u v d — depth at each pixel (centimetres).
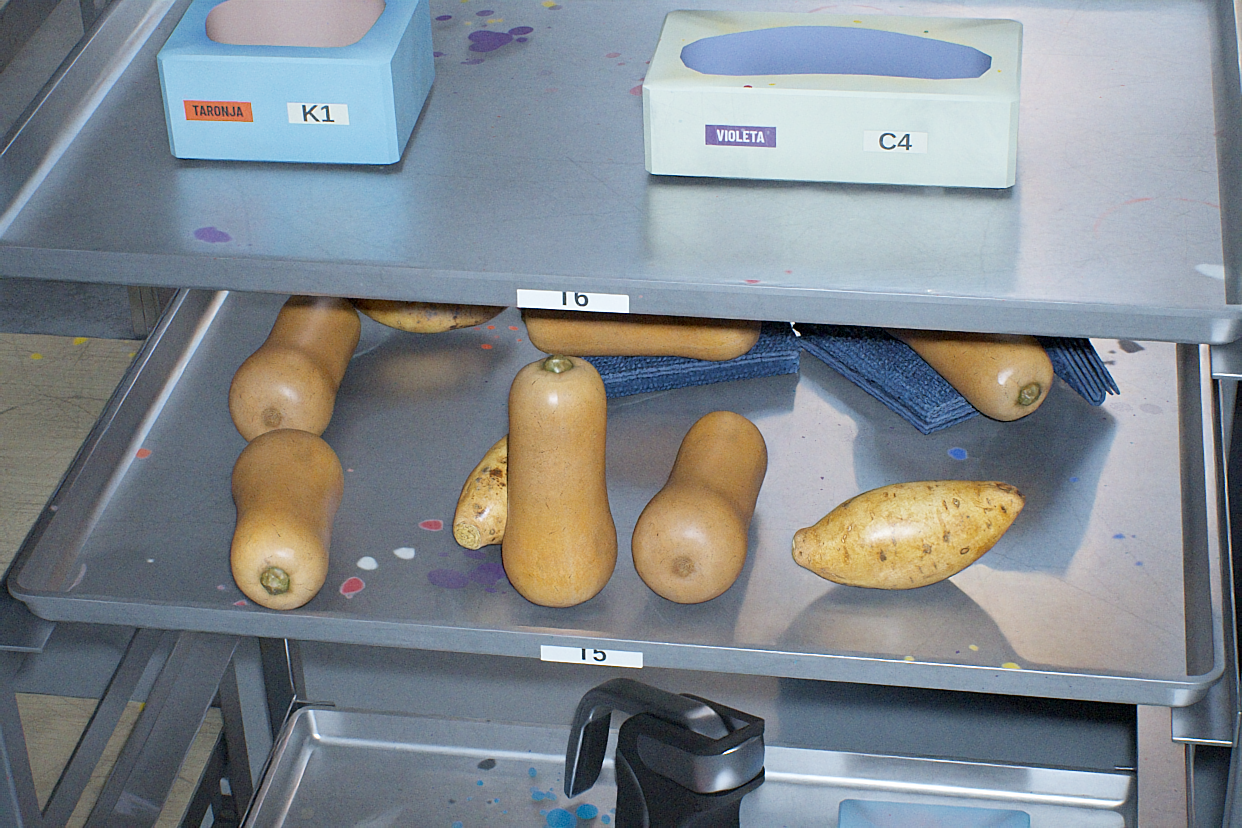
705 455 130.0
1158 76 131.0
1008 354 135.3
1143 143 124.9
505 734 179.6
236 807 190.3
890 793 175.4
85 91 132.6
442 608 128.7
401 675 213.6
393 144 124.6
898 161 120.8
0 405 165.4
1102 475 136.4
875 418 141.8
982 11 138.4
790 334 145.6
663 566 125.4
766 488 136.5
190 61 123.3
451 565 131.7
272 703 185.3
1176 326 108.6
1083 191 121.1
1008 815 164.5
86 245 115.3
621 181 123.6
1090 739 203.8
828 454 139.0
